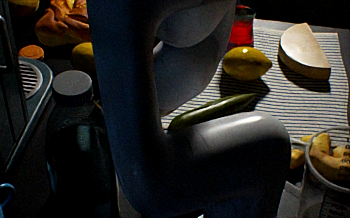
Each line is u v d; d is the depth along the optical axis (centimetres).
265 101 107.7
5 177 92.8
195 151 58.8
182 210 59.5
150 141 54.9
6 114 89.9
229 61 108.0
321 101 107.9
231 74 108.9
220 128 60.8
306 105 107.1
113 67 52.3
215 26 70.2
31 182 94.1
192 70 73.4
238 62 107.3
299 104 107.3
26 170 95.8
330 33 121.9
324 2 256.9
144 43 51.6
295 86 110.6
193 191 58.5
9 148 92.8
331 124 103.8
